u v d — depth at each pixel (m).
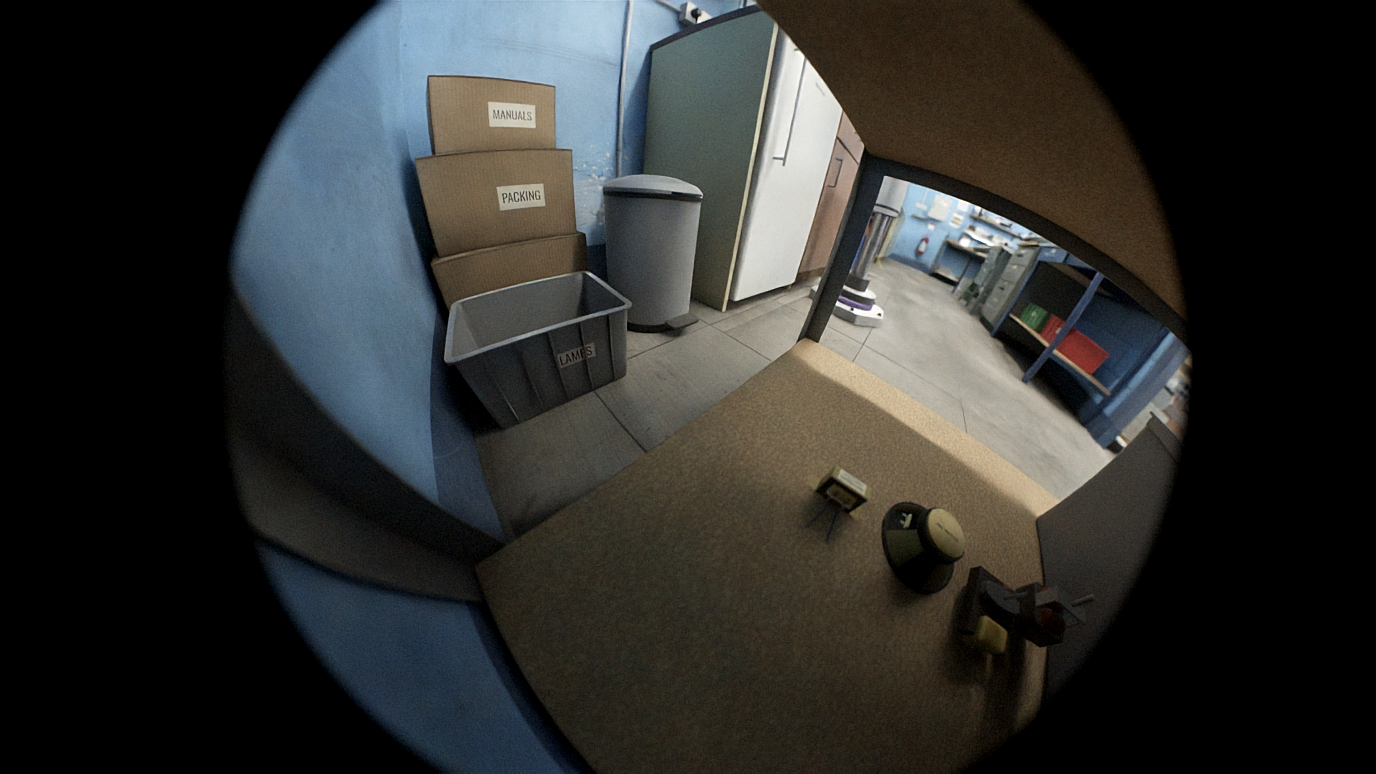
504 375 0.306
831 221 1.076
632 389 0.480
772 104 0.440
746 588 0.151
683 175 0.685
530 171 0.384
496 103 0.274
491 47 0.271
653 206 0.454
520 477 0.300
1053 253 0.779
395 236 0.215
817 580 0.157
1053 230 0.143
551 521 0.168
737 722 0.077
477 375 0.274
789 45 0.343
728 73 0.436
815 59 0.102
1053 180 0.083
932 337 1.015
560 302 0.510
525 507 0.270
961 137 0.118
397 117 0.201
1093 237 0.095
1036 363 0.773
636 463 0.226
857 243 0.349
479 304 0.384
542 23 0.298
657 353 0.585
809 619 0.133
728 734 0.071
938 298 2.036
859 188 0.308
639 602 0.135
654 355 0.578
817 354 0.436
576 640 0.107
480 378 0.280
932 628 0.113
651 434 0.404
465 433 0.296
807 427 0.292
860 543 0.181
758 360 0.620
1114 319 0.513
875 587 0.149
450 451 0.216
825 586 0.152
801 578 0.158
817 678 0.098
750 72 0.405
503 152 0.327
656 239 0.500
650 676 0.098
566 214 0.489
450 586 0.088
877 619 0.128
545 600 0.122
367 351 0.116
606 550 0.160
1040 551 0.139
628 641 0.113
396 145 0.214
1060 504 0.144
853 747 0.055
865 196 0.307
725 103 0.487
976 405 0.601
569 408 0.417
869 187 0.297
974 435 0.485
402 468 0.115
